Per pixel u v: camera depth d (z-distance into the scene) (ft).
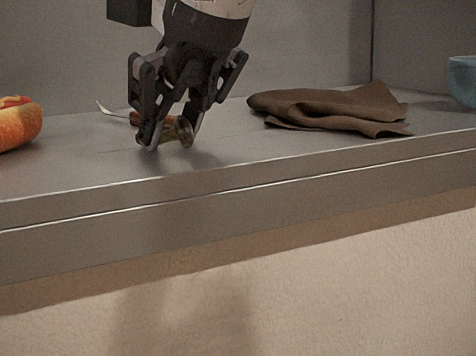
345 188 2.035
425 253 2.420
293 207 1.955
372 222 2.256
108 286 1.828
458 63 2.476
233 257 2.010
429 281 2.466
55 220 1.614
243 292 2.059
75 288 1.782
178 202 1.764
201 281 1.974
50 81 2.746
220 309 2.031
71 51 2.759
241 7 1.708
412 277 2.416
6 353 1.730
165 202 1.748
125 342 1.896
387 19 3.368
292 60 3.297
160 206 1.741
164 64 1.793
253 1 1.741
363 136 2.153
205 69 1.916
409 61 3.264
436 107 2.696
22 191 1.609
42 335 1.767
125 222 1.702
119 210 1.689
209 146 2.067
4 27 2.611
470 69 2.438
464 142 2.244
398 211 2.304
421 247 2.402
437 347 2.578
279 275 2.113
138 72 1.748
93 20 2.773
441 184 2.237
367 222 2.245
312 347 2.255
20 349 1.746
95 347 1.853
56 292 1.758
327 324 2.264
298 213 1.969
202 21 1.702
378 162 2.076
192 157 1.922
